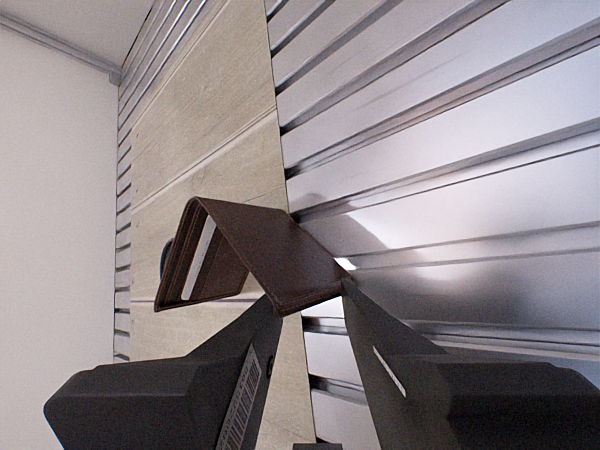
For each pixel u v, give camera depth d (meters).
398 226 0.128
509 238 0.109
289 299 0.095
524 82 0.100
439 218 0.116
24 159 0.394
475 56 0.111
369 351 0.081
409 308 0.122
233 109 0.235
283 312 0.089
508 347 0.099
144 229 0.369
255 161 0.208
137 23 0.442
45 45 0.441
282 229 0.150
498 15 0.107
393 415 0.066
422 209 0.121
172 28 0.356
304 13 0.183
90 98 0.484
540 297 0.093
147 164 0.379
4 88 0.393
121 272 0.431
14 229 0.370
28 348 0.356
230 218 0.127
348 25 0.157
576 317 0.087
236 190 0.223
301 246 0.142
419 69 0.127
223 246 0.168
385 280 0.131
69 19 0.422
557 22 0.095
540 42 0.097
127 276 0.408
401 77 0.133
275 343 0.101
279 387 0.174
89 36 0.454
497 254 0.111
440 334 0.123
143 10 0.422
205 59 0.278
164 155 0.337
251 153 0.212
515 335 0.105
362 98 0.147
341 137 0.155
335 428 0.144
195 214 0.143
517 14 0.103
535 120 0.097
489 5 0.115
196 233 0.151
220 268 0.177
